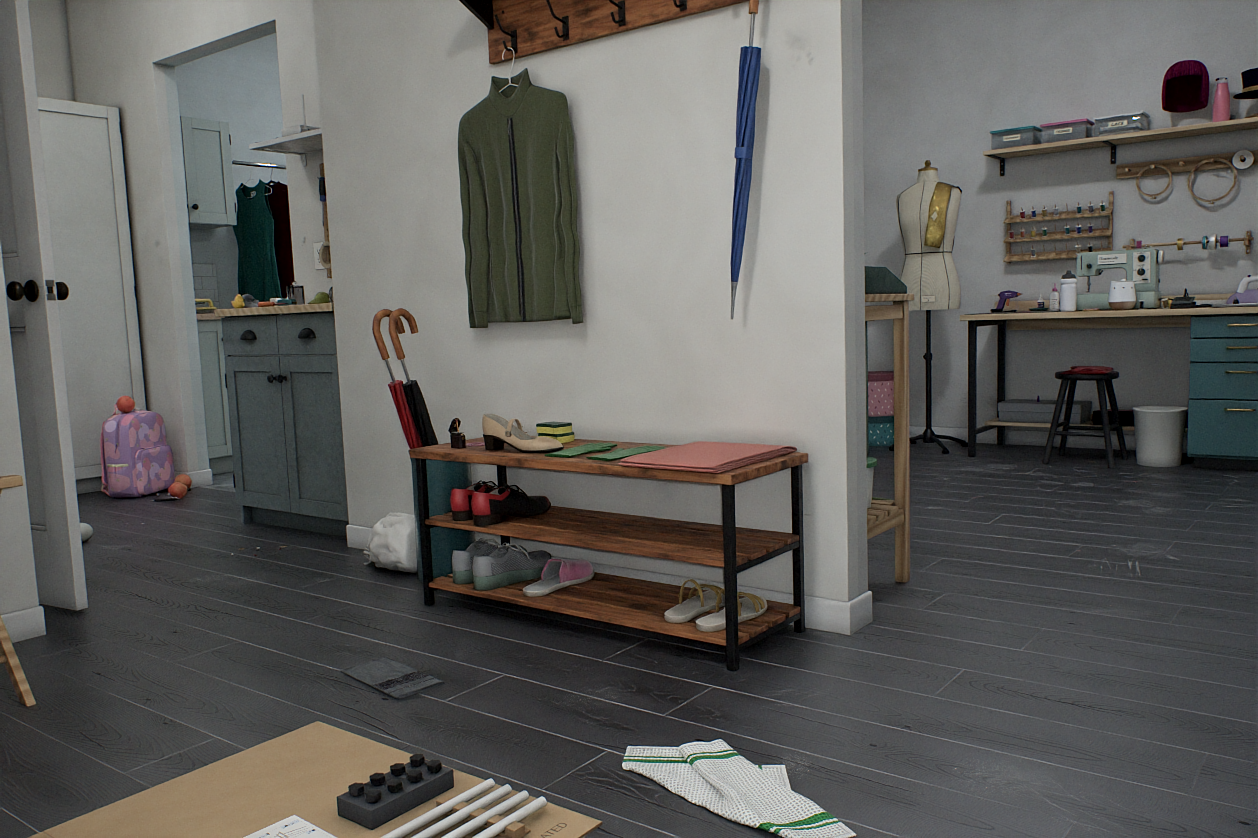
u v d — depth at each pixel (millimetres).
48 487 2981
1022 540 3468
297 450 3964
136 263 5354
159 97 5077
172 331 5212
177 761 1945
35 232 2866
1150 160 5185
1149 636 2450
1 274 2683
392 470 3566
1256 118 4690
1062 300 4978
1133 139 5094
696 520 2797
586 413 2994
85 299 5158
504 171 3005
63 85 5514
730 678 2274
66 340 5093
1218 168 4993
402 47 3293
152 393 5406
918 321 6020
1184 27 5028
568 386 3025
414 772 1736
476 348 3243
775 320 2577
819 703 2112
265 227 6052
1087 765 1789
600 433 2970
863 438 2577
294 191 4459
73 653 2625
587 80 2853
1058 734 1920
